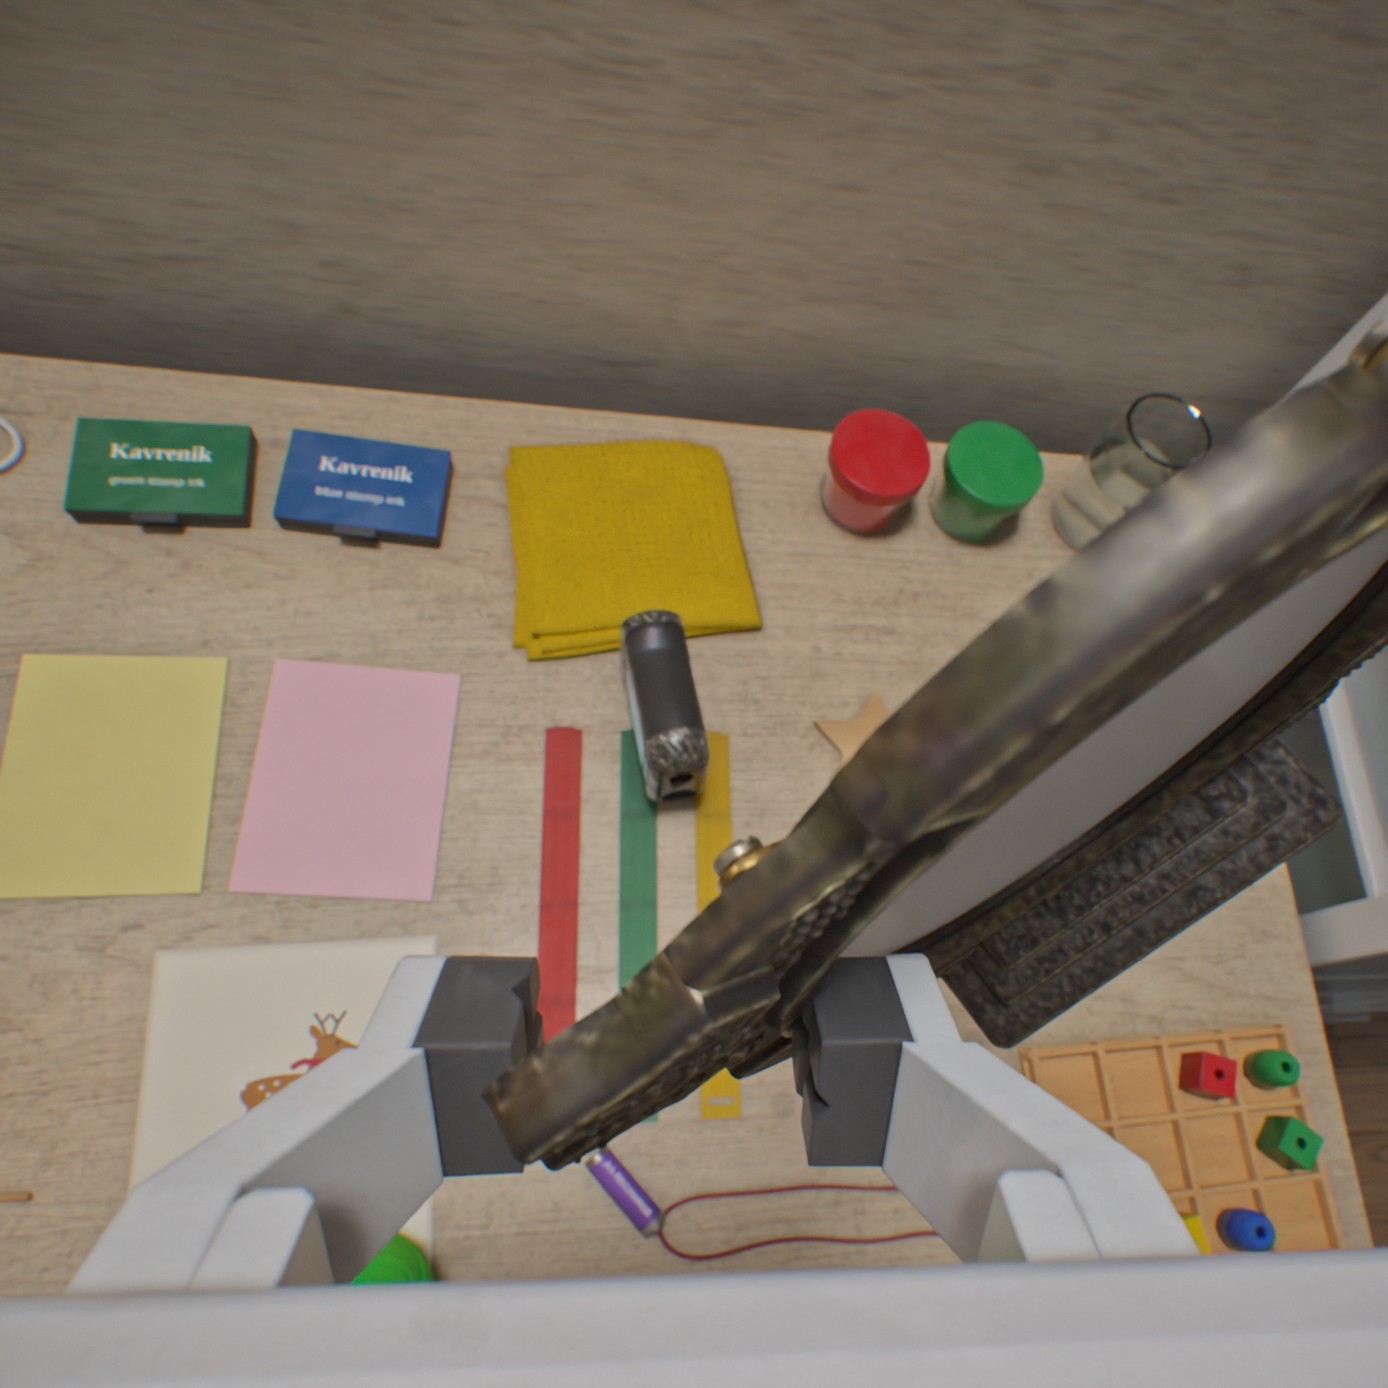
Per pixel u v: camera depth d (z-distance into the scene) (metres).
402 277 0.560
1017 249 0.558
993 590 0.626
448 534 0.566
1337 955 0.574
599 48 0.442
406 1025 0.087
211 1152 0.071
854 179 0.511
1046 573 0.639
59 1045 0.440
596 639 0.550
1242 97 0.477
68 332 0.590
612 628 0.555
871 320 0.605
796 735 0.564
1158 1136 0.518
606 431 0.611
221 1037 0.454
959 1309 0.054
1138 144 0.498
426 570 0.555
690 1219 0.465
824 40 0.443
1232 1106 0.524
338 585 0.542
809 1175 0.483
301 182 0.500
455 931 0.491
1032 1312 0.054
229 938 0.469
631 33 0.437
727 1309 0.053
